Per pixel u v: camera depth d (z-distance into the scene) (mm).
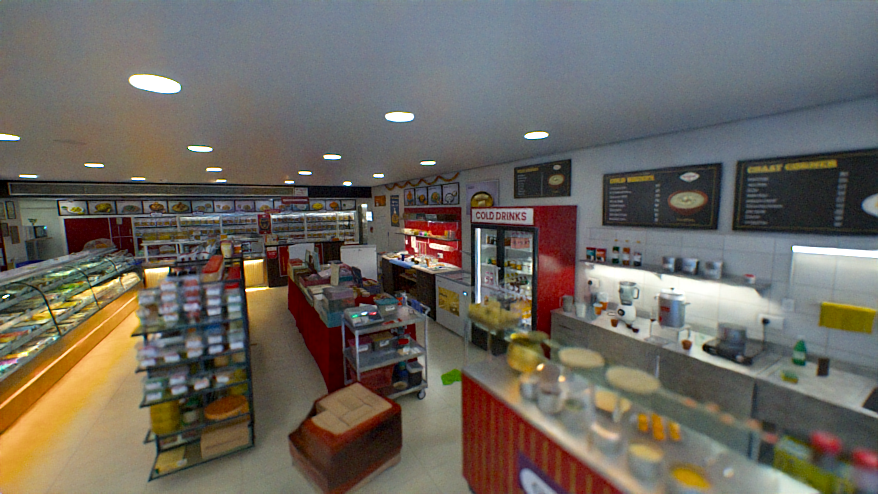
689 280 2913
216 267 2829
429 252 6969
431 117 2374
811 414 1937
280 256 8478
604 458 1420
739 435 2242
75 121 2329
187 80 1631
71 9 1047
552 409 1724
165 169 5065
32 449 2803
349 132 2800
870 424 1753
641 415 1661
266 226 9912
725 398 2294
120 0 1007
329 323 3519
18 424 3139
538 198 4339
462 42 1298
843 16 1157
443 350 4610
